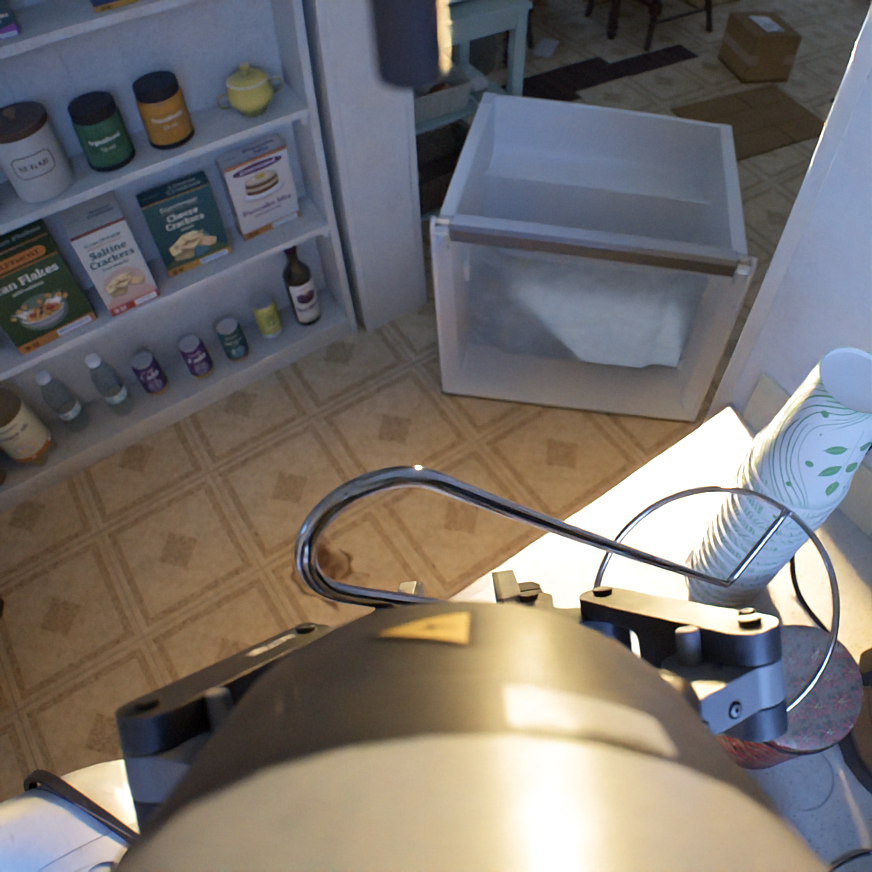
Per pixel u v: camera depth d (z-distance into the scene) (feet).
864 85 1.670
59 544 4.621
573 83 9.688
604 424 6.132
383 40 0.176
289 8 3.972
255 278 5.689
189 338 5.305
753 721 0.424
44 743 3.750
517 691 0.193
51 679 4.012
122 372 5.259
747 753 1.709
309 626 0.509
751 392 2.591
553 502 5.585
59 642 4.178
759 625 0.442
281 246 5.116
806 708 1.588
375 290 6.110
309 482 5.357
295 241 5.183
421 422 5.881
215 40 4.121
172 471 5.194
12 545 4.533
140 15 3.315
